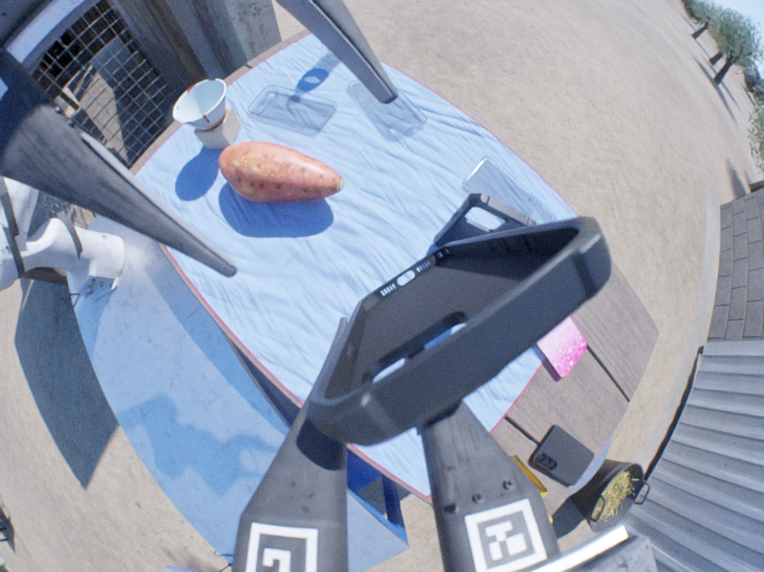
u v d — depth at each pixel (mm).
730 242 1274
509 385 353
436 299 107
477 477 59
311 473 64
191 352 498
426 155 404
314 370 345
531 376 356
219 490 447
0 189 147
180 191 376
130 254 522
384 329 114
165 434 459
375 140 404
